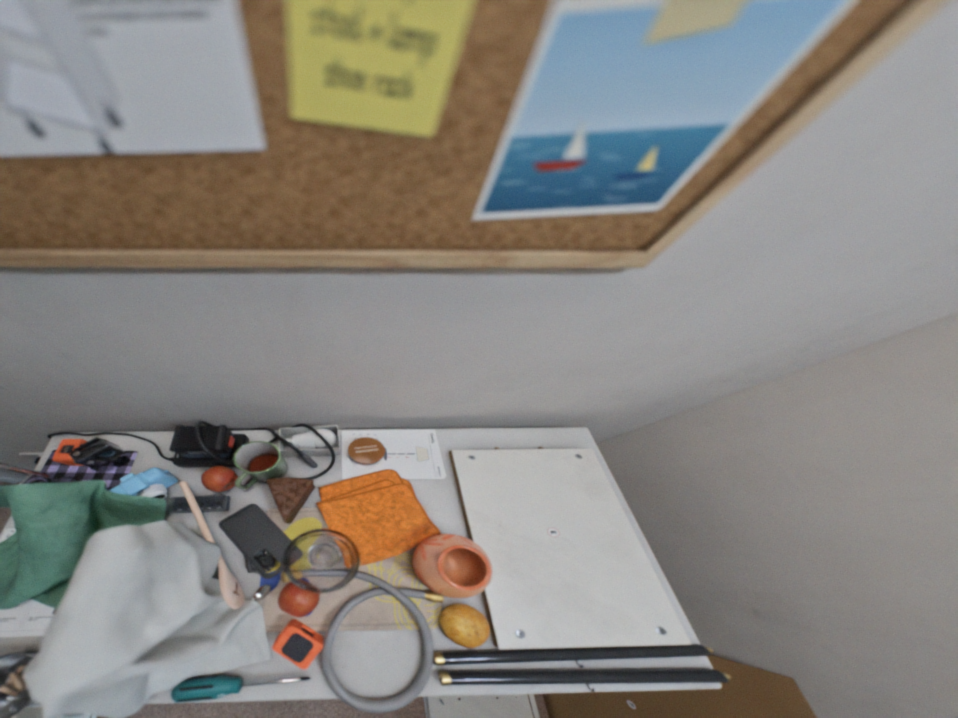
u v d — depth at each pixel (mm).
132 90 158
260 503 534
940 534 354
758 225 240
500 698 922
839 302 324
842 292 310
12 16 135
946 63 158
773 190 216
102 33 140
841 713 426
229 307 317
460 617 421
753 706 509
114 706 317
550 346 392
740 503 528
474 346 389
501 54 149
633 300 316
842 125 182
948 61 157
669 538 643
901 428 377
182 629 396
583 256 254
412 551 495
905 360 373
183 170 194
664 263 273
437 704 914
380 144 182
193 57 148
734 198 221
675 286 299
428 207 218
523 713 906
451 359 417
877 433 394
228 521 482
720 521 557
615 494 550
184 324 341
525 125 174
